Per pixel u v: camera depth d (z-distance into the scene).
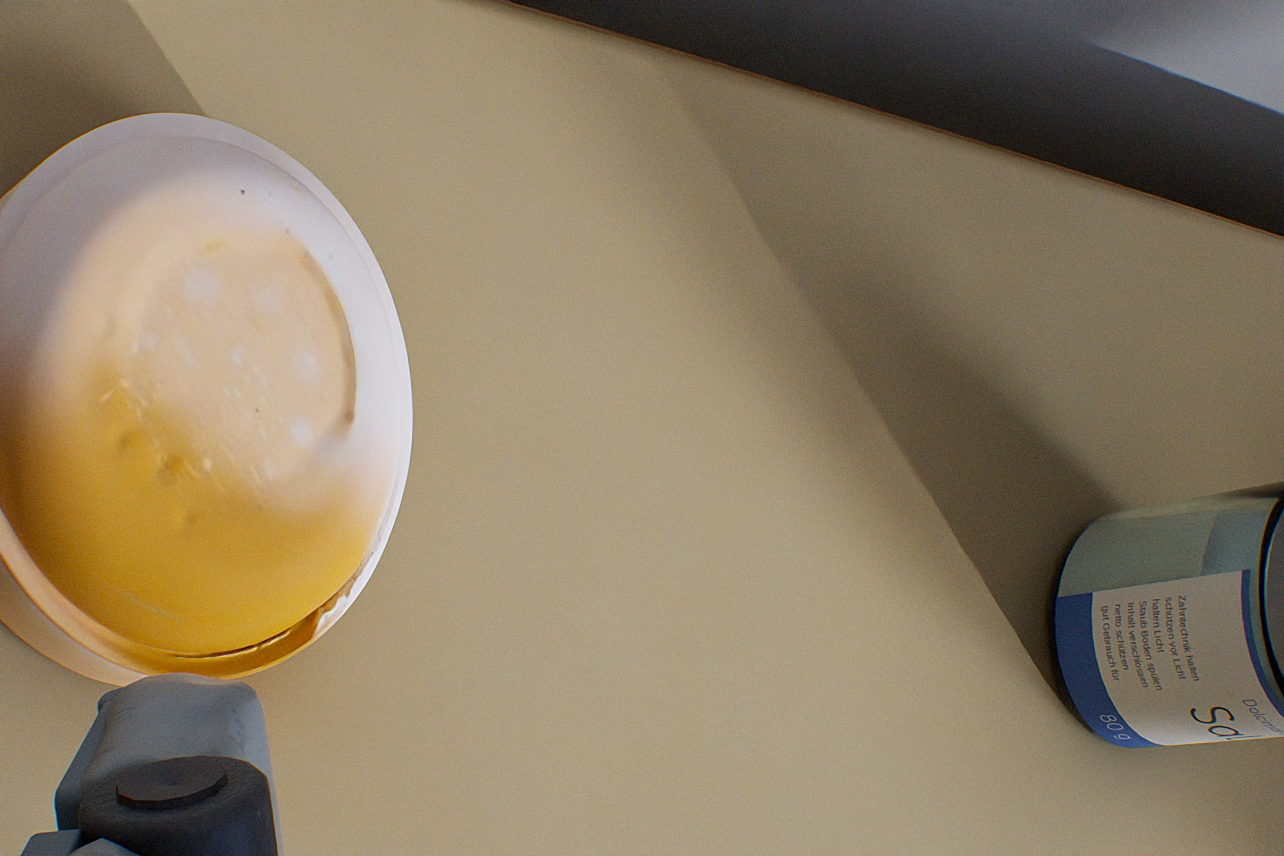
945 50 0.500
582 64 0.373
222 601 0.295
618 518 0.366
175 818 0.137
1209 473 0.449
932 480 0.405
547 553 0.357
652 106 0.380
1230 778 0.442
